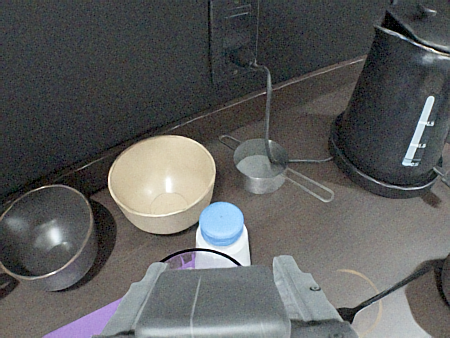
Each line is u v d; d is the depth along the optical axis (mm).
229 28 416
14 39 290
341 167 488
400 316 358
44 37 308
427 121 379
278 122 558
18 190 411
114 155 450
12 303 364
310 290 155
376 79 391
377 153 437
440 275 387
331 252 413
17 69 313
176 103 467
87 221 401
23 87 330
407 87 363
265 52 488
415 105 370
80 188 453
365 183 464
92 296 376
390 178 451
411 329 347
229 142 529
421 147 406
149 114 454
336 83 606
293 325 149
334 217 445
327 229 433
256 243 422
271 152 500
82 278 390
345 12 512
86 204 367
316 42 527
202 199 373
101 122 421
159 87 434
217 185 478
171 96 454
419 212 448
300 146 524
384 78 380
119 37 357
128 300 154
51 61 330
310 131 546
